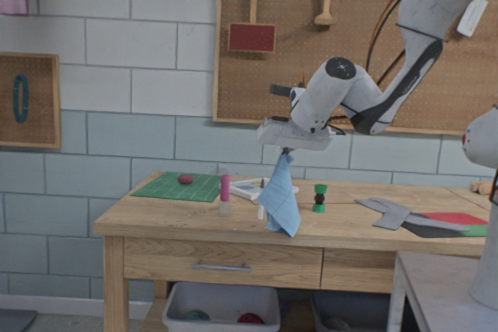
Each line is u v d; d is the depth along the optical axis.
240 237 1.186
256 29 1.753
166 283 1.966
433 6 0.819
